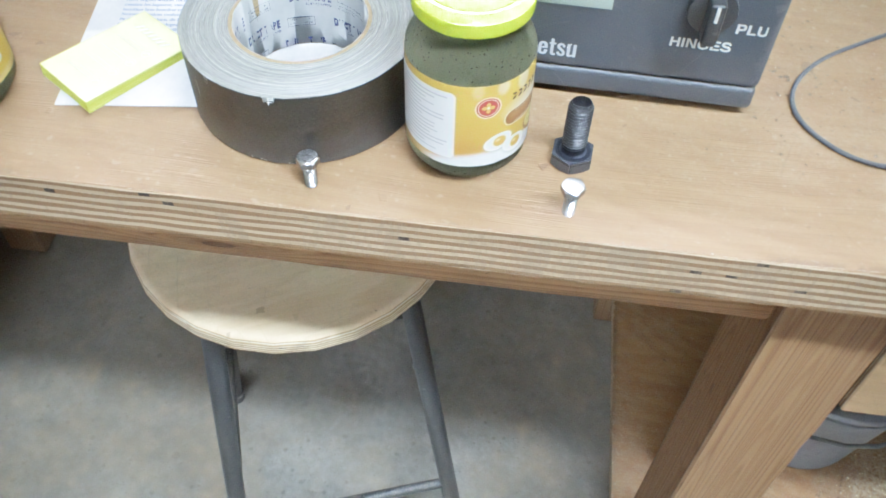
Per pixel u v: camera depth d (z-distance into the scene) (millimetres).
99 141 482
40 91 508
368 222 452
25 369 1416
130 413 1367
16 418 1360
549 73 497
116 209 475
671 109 502
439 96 410
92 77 502
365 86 442
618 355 1164
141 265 778
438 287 1526
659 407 1115
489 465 1316
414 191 460
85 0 564
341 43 530
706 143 484
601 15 460
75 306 1495
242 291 761
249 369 1419
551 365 1427
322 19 520
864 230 445
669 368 1152
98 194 467
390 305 753
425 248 463
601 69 491
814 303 452
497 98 409
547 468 1314
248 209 458
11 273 1539
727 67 471
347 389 1397
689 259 438
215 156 475
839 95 511
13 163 471
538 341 1457
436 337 1460
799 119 493
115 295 1510
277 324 739
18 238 1544
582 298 1513
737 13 436
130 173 467
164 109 499
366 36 464
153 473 1304
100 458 1319
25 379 1404
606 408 1378
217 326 737
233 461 949
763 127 492
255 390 1394
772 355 548
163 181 463
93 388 1394
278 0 505
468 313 1491
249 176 466
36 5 560
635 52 474
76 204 477
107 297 1507
